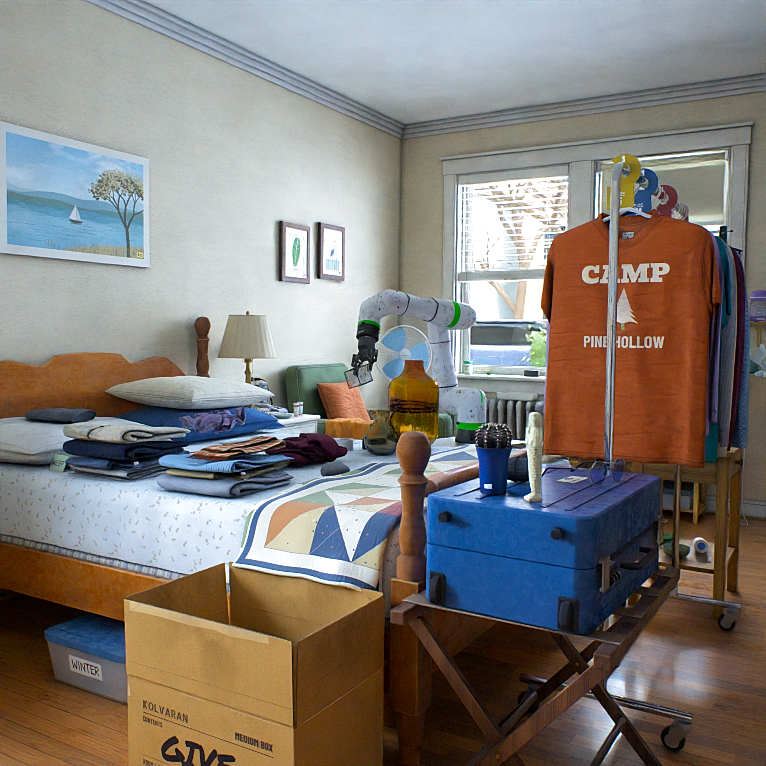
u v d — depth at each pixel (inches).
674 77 180.97
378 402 221.53
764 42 158.98
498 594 62.06
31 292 127.39
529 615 60.73
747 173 181.34
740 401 100.96
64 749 79.82
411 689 71.72
